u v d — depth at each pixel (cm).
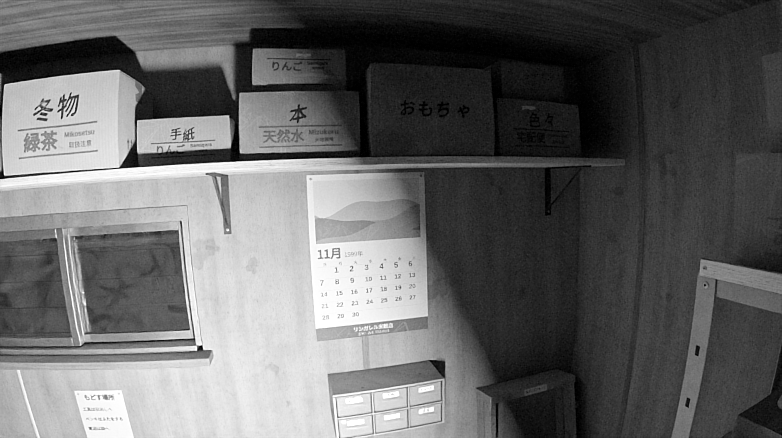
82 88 77.0
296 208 121.2
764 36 71.0
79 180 80.2
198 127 89.8
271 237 120.0
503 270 142.2
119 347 110.1
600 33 105.7
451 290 137.4
